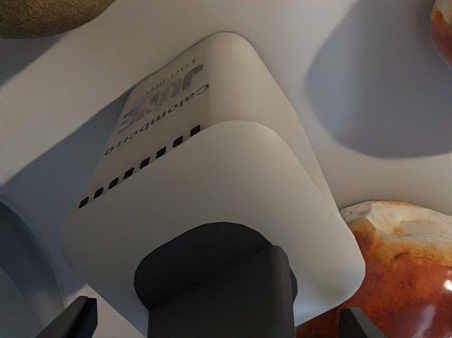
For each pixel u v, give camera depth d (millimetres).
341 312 107
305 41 165
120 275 99
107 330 227
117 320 224
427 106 177
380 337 94
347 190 193
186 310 95
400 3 160
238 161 90
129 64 168
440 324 155
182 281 98
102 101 174
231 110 95
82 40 163
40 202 193
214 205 91
